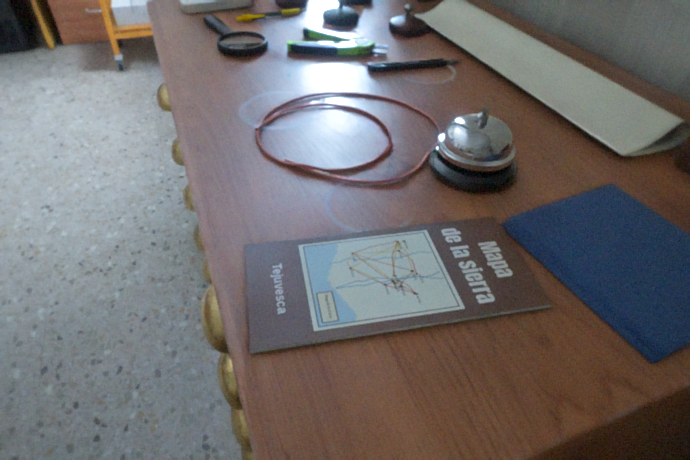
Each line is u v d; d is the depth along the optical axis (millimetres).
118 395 1190
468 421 310
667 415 427
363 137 579
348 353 346
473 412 314
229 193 488
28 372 1232
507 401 321
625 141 566
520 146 572
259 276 395
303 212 467
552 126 612
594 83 635
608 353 352
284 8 953
